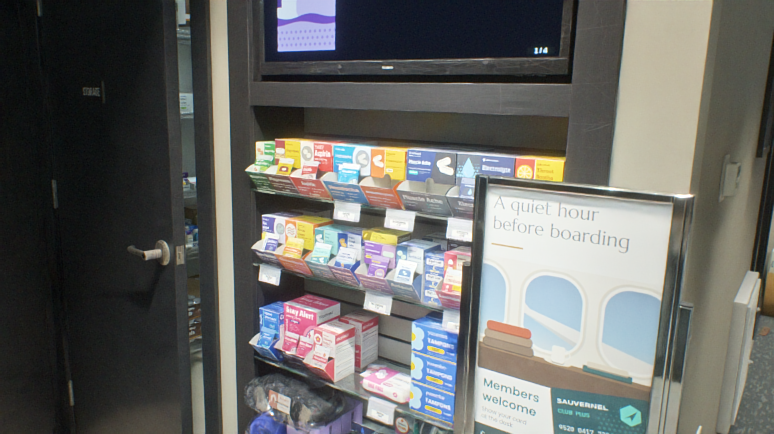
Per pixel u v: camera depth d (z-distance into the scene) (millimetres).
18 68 2419
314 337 1778
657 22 1139
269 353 1868
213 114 1892
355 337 1843
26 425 2634
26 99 2463
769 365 3744
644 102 1172
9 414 2569
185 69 3689
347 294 1968
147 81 1917
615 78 1179
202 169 1934
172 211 1925
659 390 1019
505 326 1178
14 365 2559
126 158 2078
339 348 1753
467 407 1245
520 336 1163
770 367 3716
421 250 1518
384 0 1485
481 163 1391
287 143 1728
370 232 1608
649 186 1189
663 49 1139
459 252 1477
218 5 1808
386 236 1580
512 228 1139
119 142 2097
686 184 1151
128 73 1991
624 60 1182
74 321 2582
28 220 2527
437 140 1693
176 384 2055
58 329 2654
